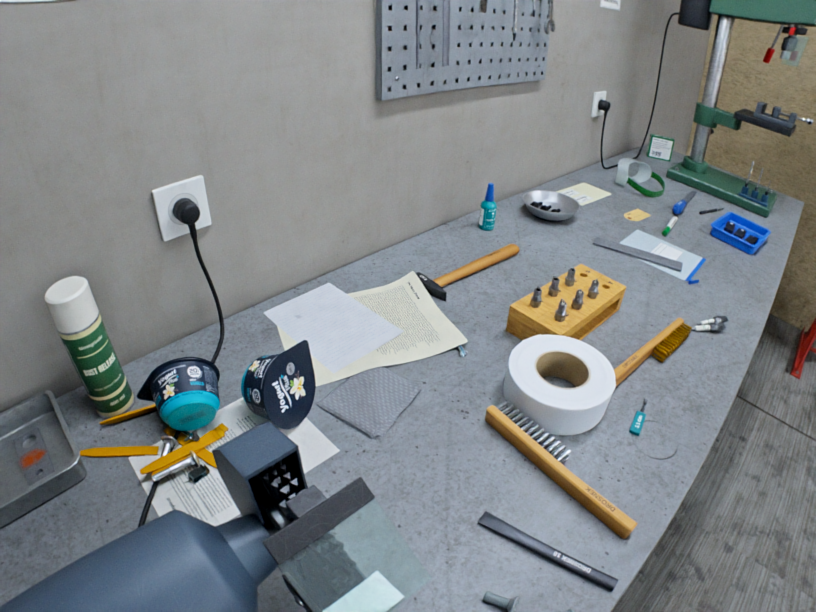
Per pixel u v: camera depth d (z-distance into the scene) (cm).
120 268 66.0
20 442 55.1
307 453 59.9
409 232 109.5
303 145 80.0
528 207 118.3
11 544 43.7
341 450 60.5
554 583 45.2
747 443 165.5
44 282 57.7
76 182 55.8
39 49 44.8
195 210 66.9
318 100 77.8
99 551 28.1
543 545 48.3
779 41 185.0
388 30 80.3
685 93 210.4
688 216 126.9
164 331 76.2
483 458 59.8
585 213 123.6
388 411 65.8
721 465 158.0
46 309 59.3
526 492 55.4
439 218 114.9
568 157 147.3
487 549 49.2
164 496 52.7
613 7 128.6
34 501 47.6
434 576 46.5
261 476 34.1
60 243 57.5
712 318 83.2
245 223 78.9
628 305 88.5
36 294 57.4
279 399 59.9
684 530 136.9
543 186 138.6
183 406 56.6
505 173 126.1
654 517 51.1
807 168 198.2
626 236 113.4
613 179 148.0
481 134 111.9
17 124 46.8
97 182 58.1
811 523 132.0
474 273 96.8
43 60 45.7
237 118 69.2
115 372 60.3
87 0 46.0
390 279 94.3
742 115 126.8
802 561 121.3
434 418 65.4
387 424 64.0
